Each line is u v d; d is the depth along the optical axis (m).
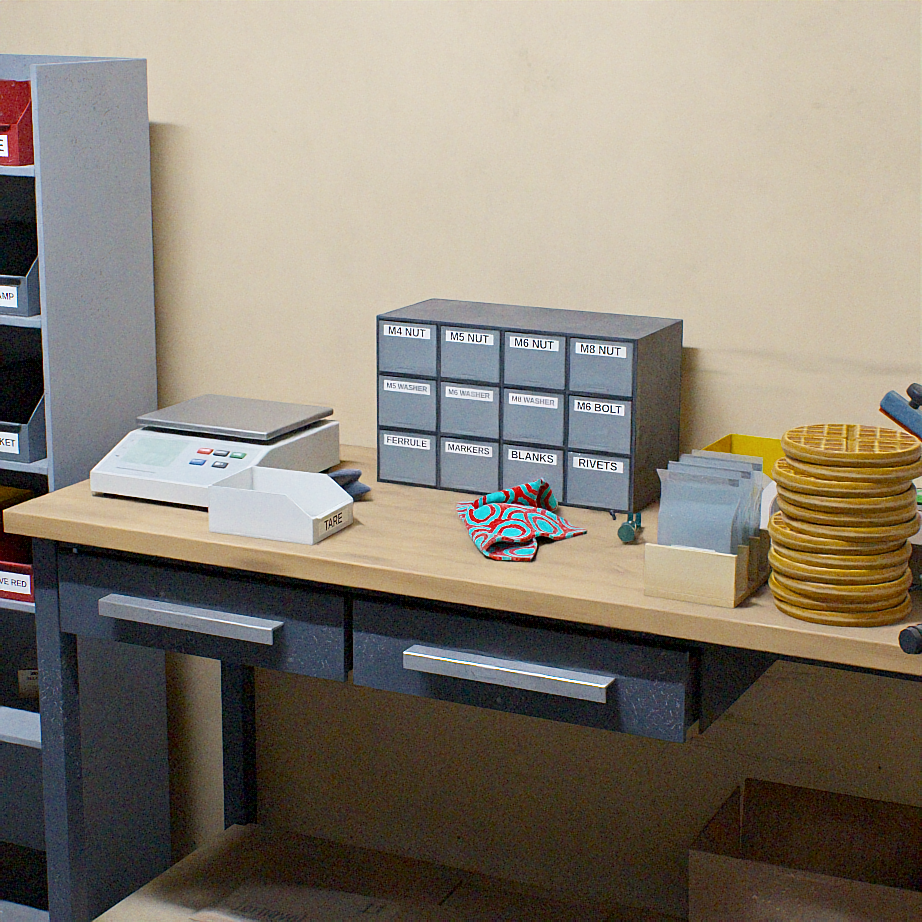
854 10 2.943
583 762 3.415
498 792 3.504
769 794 3.033
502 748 3.481
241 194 3.476
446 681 2.770
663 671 2.619
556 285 3.249
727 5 3.026
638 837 3.399
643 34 3.094
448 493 3.131
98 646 3.422
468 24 3.219
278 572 2.819
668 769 3.346
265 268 3.486
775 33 3.002
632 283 3.189
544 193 3.223
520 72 3.197
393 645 2.796
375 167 3.349
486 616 3.106
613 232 3.185
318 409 3.232
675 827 3.364
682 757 3.330
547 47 3.168
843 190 3.007
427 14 3.247
